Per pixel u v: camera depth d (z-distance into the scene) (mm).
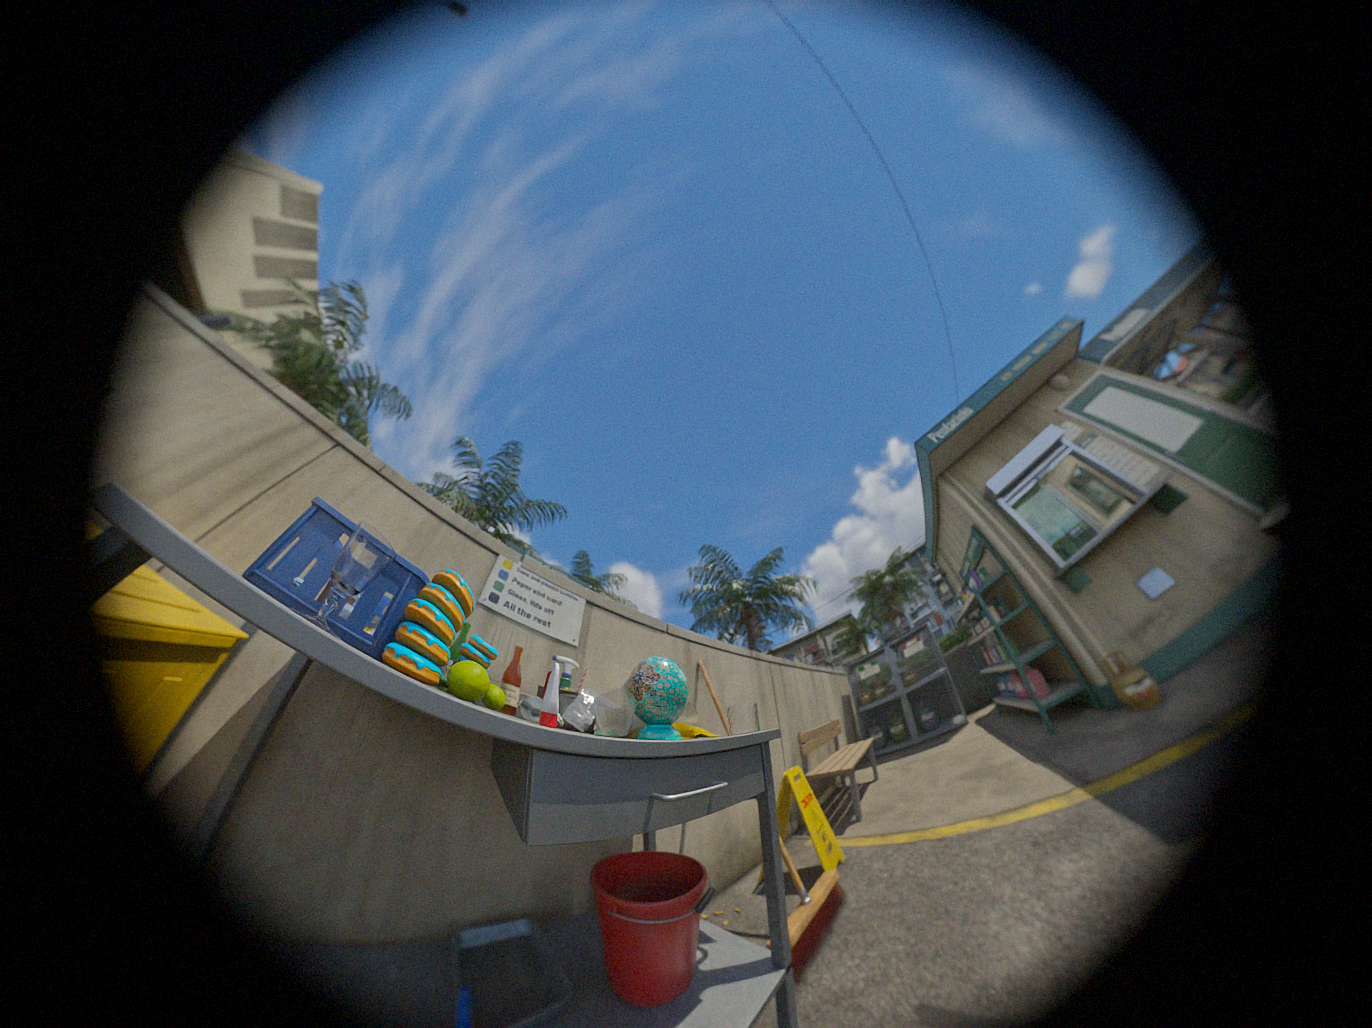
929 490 1844
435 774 246
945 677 1878
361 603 158
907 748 1538
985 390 1038
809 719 1716
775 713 1459
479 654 437
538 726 207
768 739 454
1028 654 618
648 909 130
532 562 912
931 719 1533
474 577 683
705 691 1187
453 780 269
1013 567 873
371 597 175
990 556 1173
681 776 291
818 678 2320
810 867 423
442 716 131
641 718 388
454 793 248
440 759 281
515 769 204
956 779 538
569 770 201
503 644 650
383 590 195
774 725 1371
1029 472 817
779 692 1647
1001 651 932
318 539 119
